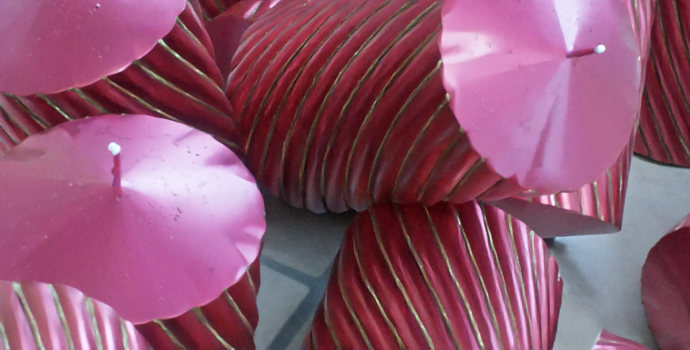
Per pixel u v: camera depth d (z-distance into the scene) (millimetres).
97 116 328
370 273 358
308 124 367
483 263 357
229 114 390
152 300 286
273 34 386
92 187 300
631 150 425
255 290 317
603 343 341
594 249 458
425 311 341
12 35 340
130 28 338
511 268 361
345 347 339
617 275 450
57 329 263
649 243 463
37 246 291
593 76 334
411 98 327
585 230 421
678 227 394
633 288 446
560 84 326
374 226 376
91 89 331
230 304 301
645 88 477
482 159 319
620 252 458
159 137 322
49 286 280
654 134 485
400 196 365
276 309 424
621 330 432
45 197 300
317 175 379
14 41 339
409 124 330
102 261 289
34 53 335
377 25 340
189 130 328
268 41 387
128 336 277
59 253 290
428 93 320
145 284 288
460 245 360
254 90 387
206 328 297
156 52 337
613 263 454
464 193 345
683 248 392
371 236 372
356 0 355
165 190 304
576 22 331
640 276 451
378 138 344
